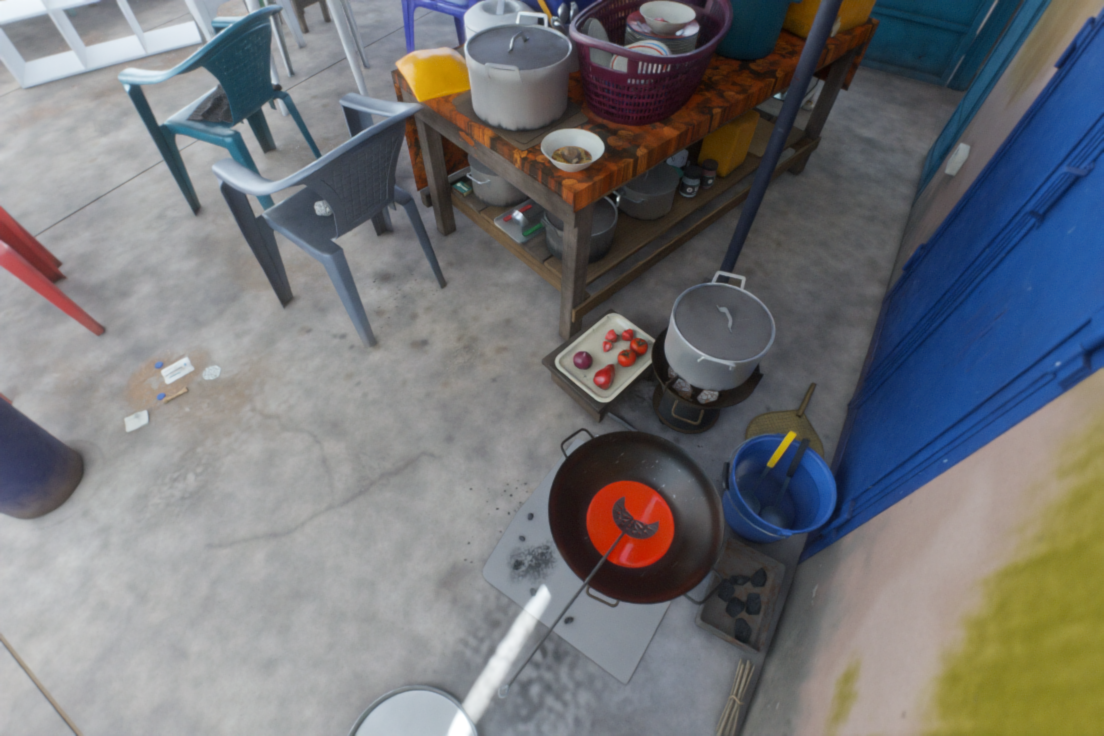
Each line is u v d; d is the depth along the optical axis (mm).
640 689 1311
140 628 1367
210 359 1888
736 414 1785
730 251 1883
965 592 712
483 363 1895
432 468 1656
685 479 1331
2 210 1796
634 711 1283
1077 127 1061
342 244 2250
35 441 1444
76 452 1657
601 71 1408
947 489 901
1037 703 507
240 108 2002
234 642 1355
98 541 1499
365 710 1254
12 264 1644
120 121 2823
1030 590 596
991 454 821
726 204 2133
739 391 1593
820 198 2485
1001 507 729
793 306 2077
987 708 567
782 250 2266
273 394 1805
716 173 2193
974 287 1208
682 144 1574
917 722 668
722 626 1396
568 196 1367
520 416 1770
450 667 1334
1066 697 479
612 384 1679
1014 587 625
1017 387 833
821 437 1737
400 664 1336
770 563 1457
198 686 1293
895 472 1146
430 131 1889
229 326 1979
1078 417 661
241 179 1421
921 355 1351
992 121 1765
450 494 1607
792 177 2579
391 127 1446
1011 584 632
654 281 2145
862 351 1950
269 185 1329
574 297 1748
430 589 1445
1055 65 1313
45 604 1393
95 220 2333
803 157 2436
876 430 1408
